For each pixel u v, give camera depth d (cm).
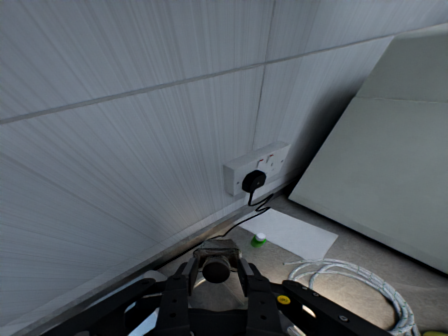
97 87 11.0
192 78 13.9
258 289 8.2
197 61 13.0
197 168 22.9
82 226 19.4
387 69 19.3
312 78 21.9
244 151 26.1
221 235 45.0
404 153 23.5
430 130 20.2
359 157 28.1
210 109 17.0
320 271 34.8
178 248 39.1
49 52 8.9
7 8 7.4
